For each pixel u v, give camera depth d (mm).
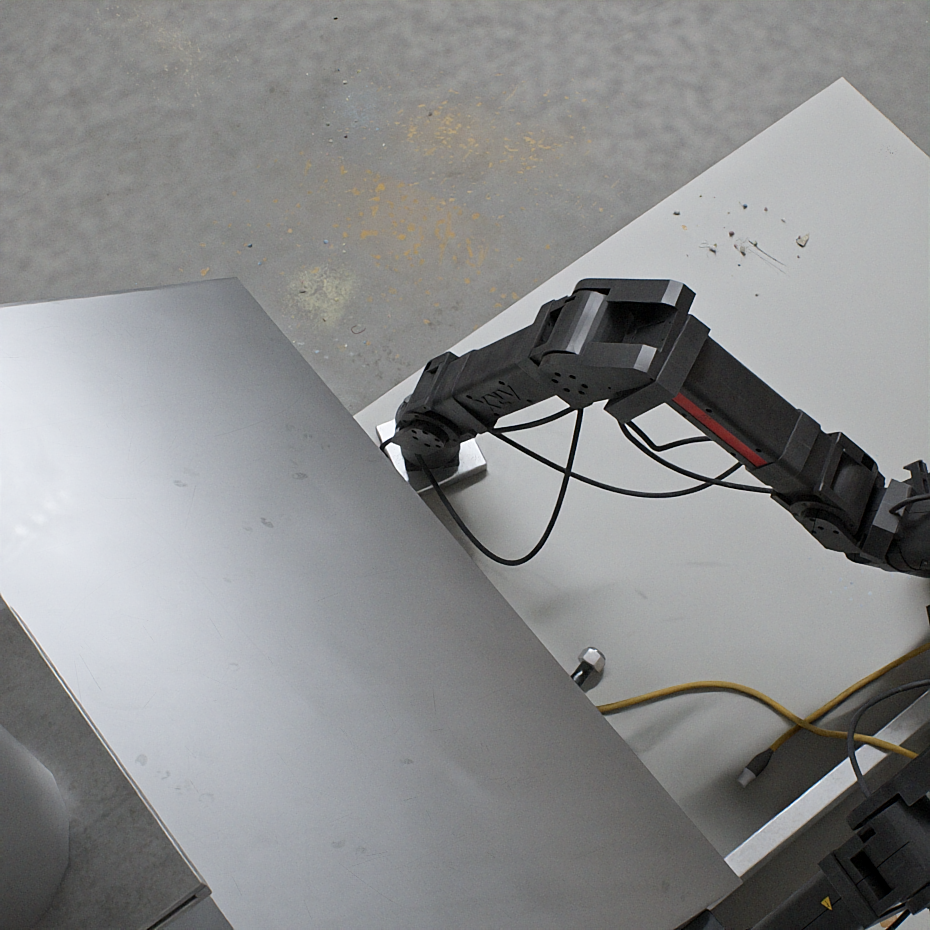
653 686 1650
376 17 3100
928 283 1815
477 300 2845
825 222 1852
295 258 2898
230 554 944
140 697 837
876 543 1459
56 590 860
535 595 1695
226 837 802
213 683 869
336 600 960
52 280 2907
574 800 939
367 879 826
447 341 2817
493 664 988
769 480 1445
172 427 996
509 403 1524
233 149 2997
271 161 2982
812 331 1798
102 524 910
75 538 892
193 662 872
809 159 1886
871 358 1782
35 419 942
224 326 1092
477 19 3086
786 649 1658
